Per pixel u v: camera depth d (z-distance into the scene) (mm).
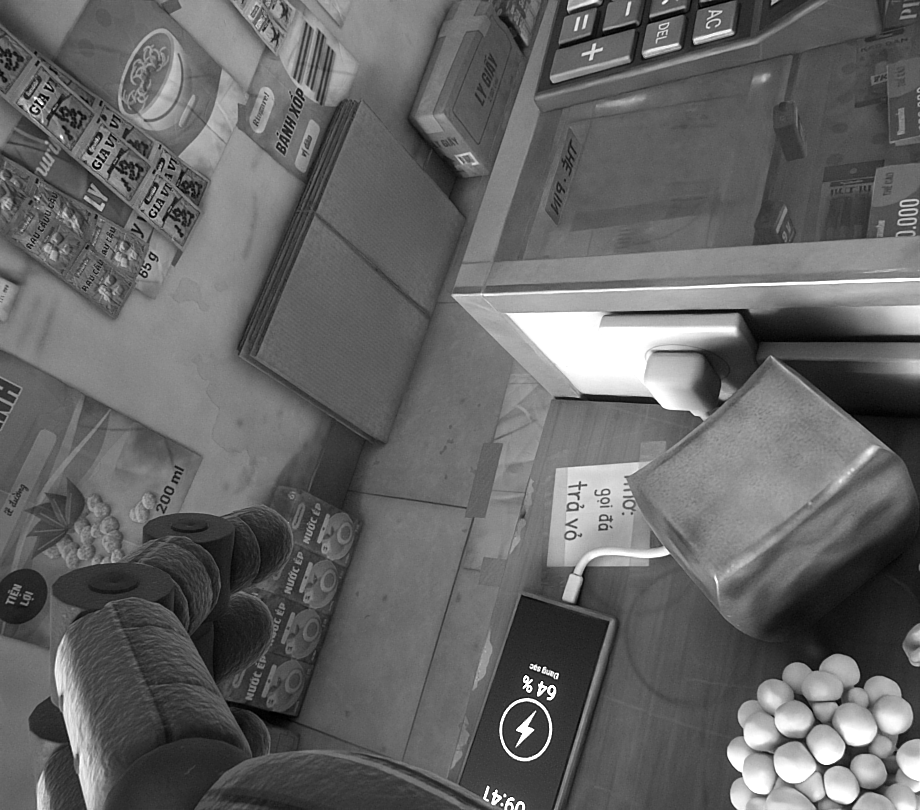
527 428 1624
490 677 604
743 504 421
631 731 539
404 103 1894
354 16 1757
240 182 1547
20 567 1261
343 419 1744
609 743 543
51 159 1267
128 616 117
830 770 409
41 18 1246
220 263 1520
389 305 1781
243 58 1539
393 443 1793
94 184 1322
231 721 101
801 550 429
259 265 1590
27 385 1257
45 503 1288
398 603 1614
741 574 415
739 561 409
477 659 1479
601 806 529
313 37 1667
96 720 99
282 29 1605
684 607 554
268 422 1626
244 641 172
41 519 1284
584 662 562
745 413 440
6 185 1208
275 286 1567
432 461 1717
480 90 1932
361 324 1717
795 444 419
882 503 438
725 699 518
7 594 1247
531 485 653
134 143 1364
